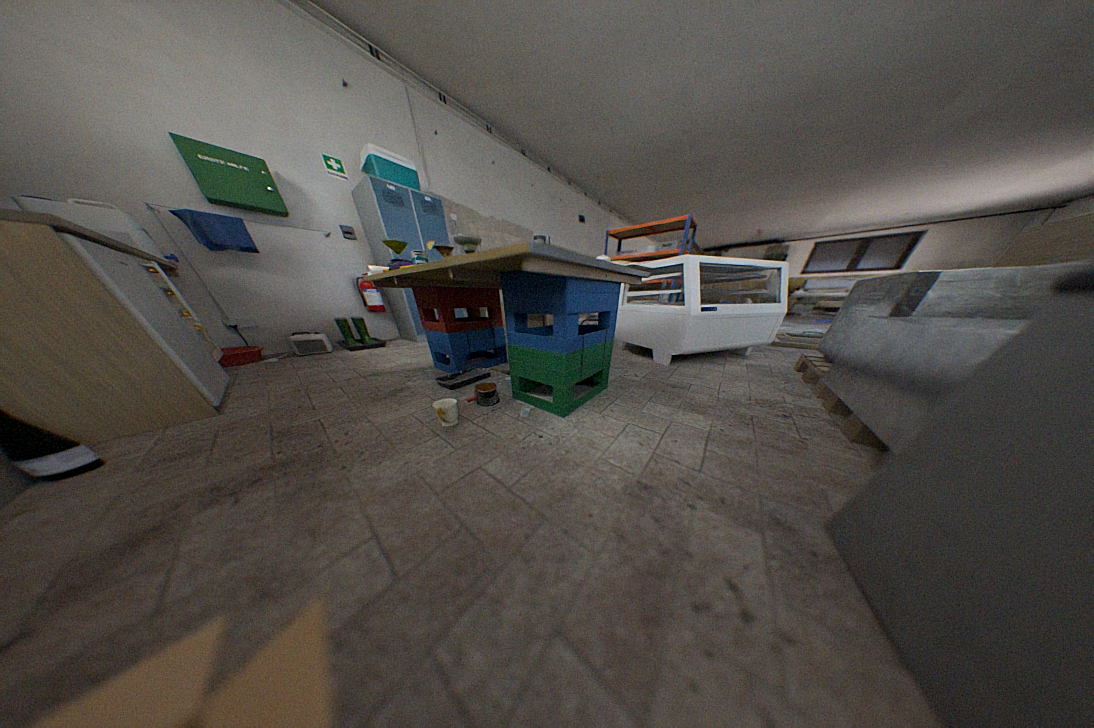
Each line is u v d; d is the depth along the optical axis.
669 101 2.375
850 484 0.556
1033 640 0.201
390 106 2.028
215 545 0.425
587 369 0.913
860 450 0.679
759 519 0.470
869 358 0.700
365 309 2.310
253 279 1.732
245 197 1.526
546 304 0.718
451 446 0.706
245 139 1.542
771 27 1.727
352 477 0.586
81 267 0.643
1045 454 0.220
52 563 0.397
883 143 3.043
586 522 0.465
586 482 0.566
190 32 1.315
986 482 0.252
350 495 0.532
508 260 0.542
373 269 1.094
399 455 0.667
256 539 0.436
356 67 1.818
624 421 0.844
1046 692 0.189
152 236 1.399
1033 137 2.942
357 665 0.285
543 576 0.375
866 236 6.800
